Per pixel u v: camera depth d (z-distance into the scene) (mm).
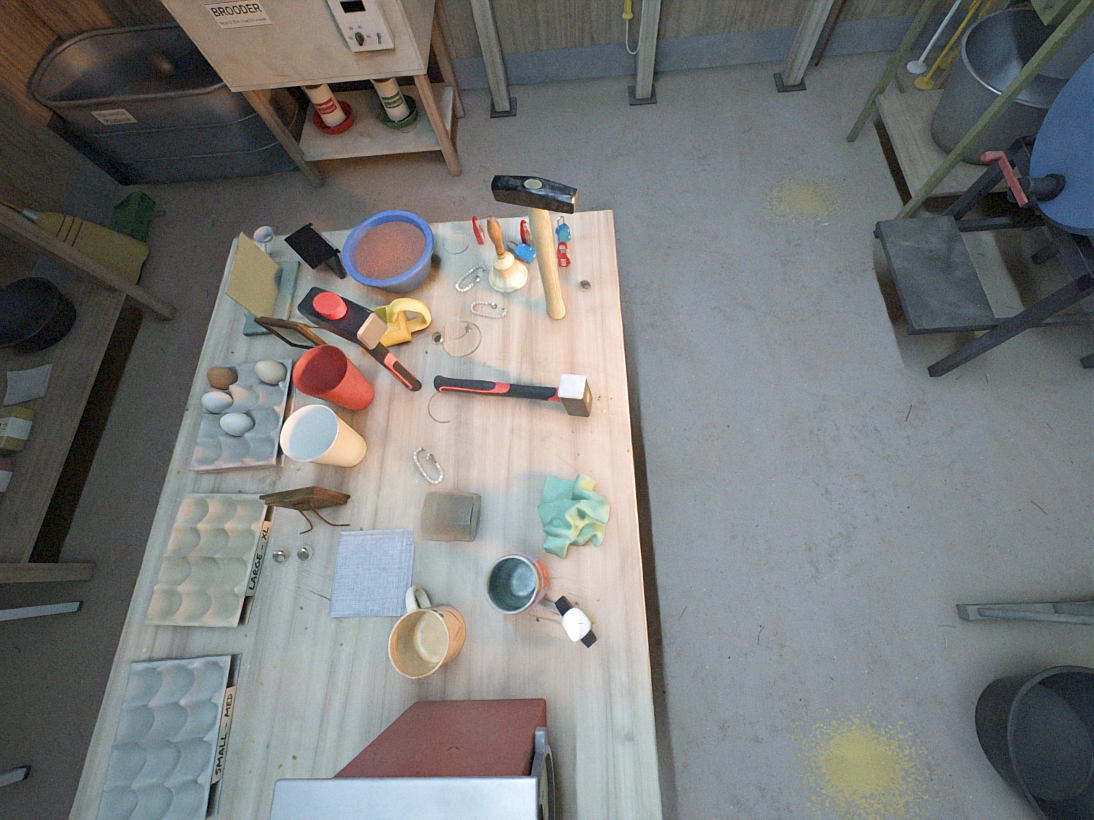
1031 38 1575
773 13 2054
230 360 869
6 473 1486
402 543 721
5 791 1376
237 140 2027
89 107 1864
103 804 610
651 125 2156
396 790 390
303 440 717
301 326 780
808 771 1260
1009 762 1103
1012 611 1255
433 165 2162
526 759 468
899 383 1630
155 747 633
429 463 770
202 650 691
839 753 1268
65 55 2000
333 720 646
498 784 386
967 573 1403
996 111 1313
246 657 683
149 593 726
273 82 1675
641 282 1854
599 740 616
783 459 1564
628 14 1833
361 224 867
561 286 876
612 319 843
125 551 1610
